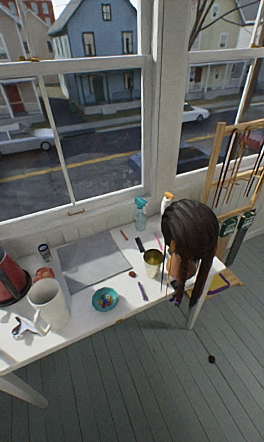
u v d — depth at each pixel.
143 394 1.208
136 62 0.825
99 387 1.239
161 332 1.463
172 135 1.043
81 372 1.299
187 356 1.346
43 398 1.146
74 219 1.101
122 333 1.466
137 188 1.206
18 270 0.881
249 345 1.383
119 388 1.233
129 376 1.276
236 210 1.345
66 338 0.770
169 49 0.810
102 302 0.869
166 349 1.381
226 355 1.343
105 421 1.127
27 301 0.887
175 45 0.811
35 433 1.101
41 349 0.745
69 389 1.237
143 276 0.963
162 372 1.286
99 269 0.997
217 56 0.944
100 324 0.805
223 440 1.059
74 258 1.053
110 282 0.945
